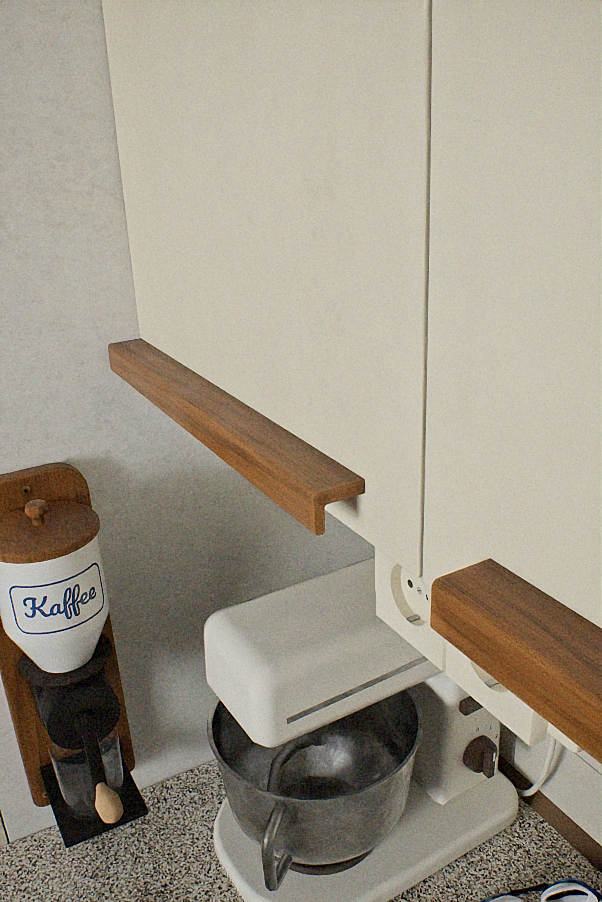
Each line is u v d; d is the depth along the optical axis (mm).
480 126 305
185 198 586
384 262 382
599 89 253
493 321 324
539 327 302
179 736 958
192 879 831
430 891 805
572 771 839
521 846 851
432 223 344
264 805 720
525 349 312
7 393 724
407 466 405
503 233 307
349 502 469
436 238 344
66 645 708
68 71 660
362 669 715
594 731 275
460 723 829
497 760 896
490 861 835
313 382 474
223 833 845
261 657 681
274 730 682
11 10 624
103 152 697
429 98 330
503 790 882
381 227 378
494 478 346
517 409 323
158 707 928
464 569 354
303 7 392
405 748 836
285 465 468
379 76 352
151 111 608
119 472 806
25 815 885
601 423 286
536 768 894
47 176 680
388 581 487
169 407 623
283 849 743
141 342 749
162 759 957
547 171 281
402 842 824
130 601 862
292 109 424
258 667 672
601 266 270
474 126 307
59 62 655
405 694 829
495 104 295
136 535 839
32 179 675
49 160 677
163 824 900
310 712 696
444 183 331
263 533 920
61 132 674
